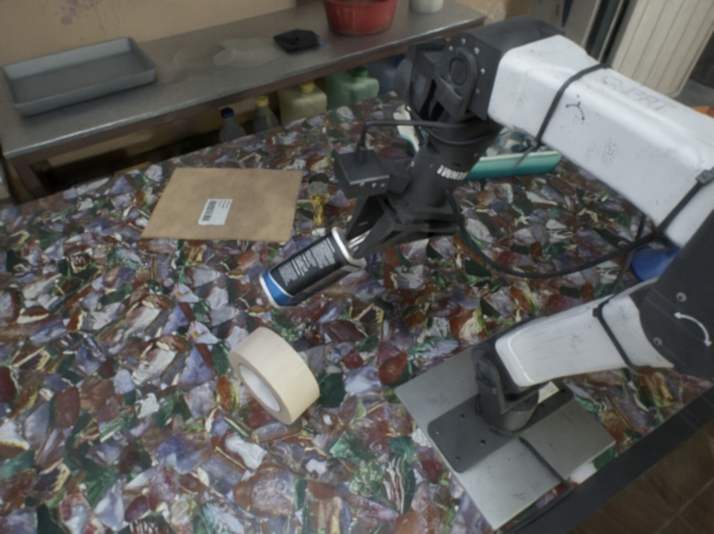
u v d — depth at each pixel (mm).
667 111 291
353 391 657
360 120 1142
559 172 989
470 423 604
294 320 742
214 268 820
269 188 961
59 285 799
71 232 888
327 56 1411
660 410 632
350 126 1124
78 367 691
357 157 447
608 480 575
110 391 664
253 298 773
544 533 538
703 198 263
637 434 610
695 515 1345
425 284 787
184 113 1261
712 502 1368
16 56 1363
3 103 1247
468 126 431
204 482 578
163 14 1495
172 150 1743
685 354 297
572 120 327
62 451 607
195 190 959
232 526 545
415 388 649
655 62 2510
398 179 465
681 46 2557
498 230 873
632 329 342
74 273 817
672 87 2826
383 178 443
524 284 784
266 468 589
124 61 1402
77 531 544
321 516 551
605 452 595
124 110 1214
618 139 303
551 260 819
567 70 329
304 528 542
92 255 846
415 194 490
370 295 773
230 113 1413
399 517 548
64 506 563
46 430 627
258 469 588
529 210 909
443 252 837
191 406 646
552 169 966
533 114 351
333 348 705
